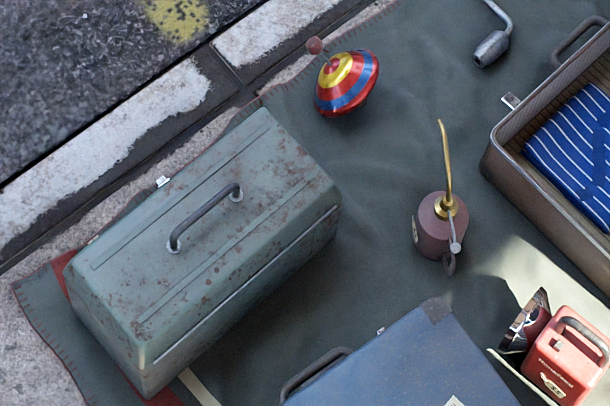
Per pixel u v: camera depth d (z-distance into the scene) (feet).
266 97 6.631
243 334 6.074
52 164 6.447
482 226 6.410
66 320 6.044
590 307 6.245
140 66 6.746
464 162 6.585
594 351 5.742
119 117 6.597
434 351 5.604
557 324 5.724
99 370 5.924
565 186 6.479
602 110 6.710
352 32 6.908
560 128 6.626
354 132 6.628
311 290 6.205
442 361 5.585
